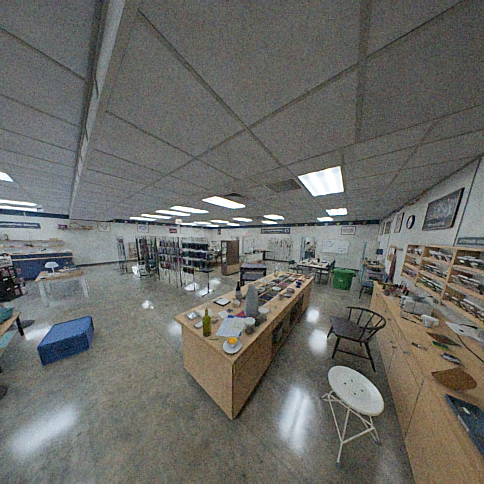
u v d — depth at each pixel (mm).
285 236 9127
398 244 3557
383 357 1754
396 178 2062
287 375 1654
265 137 1021
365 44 522
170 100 753
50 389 1460
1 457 1013
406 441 1033
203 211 5112
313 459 1029
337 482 934
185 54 562
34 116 1081
